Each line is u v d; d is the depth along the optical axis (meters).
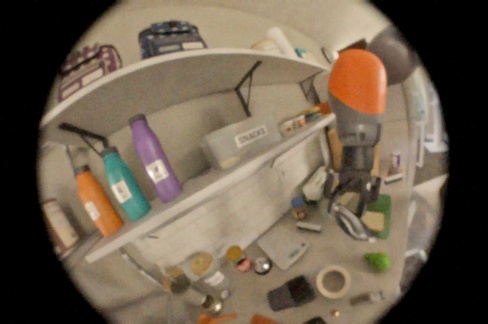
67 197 0.180
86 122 0.155
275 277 0.342
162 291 0.320
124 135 0.312
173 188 0.253
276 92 0.639
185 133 0.423
